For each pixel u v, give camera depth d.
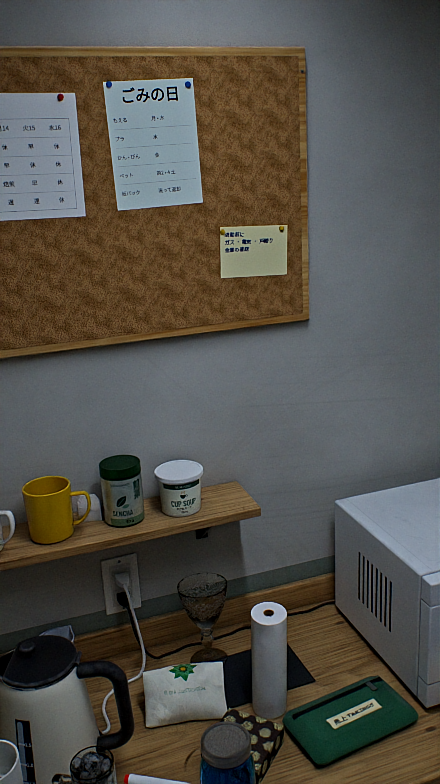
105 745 1.135
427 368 1.522
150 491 1.382
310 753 1.152
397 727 1.199
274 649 1.201
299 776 1.133
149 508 1.340
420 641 1.224
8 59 1.095
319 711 1.220
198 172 1.236
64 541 1.236
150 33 1.167
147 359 1.311
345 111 1.312
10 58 1.096
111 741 1.135
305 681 1.334
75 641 1.398
